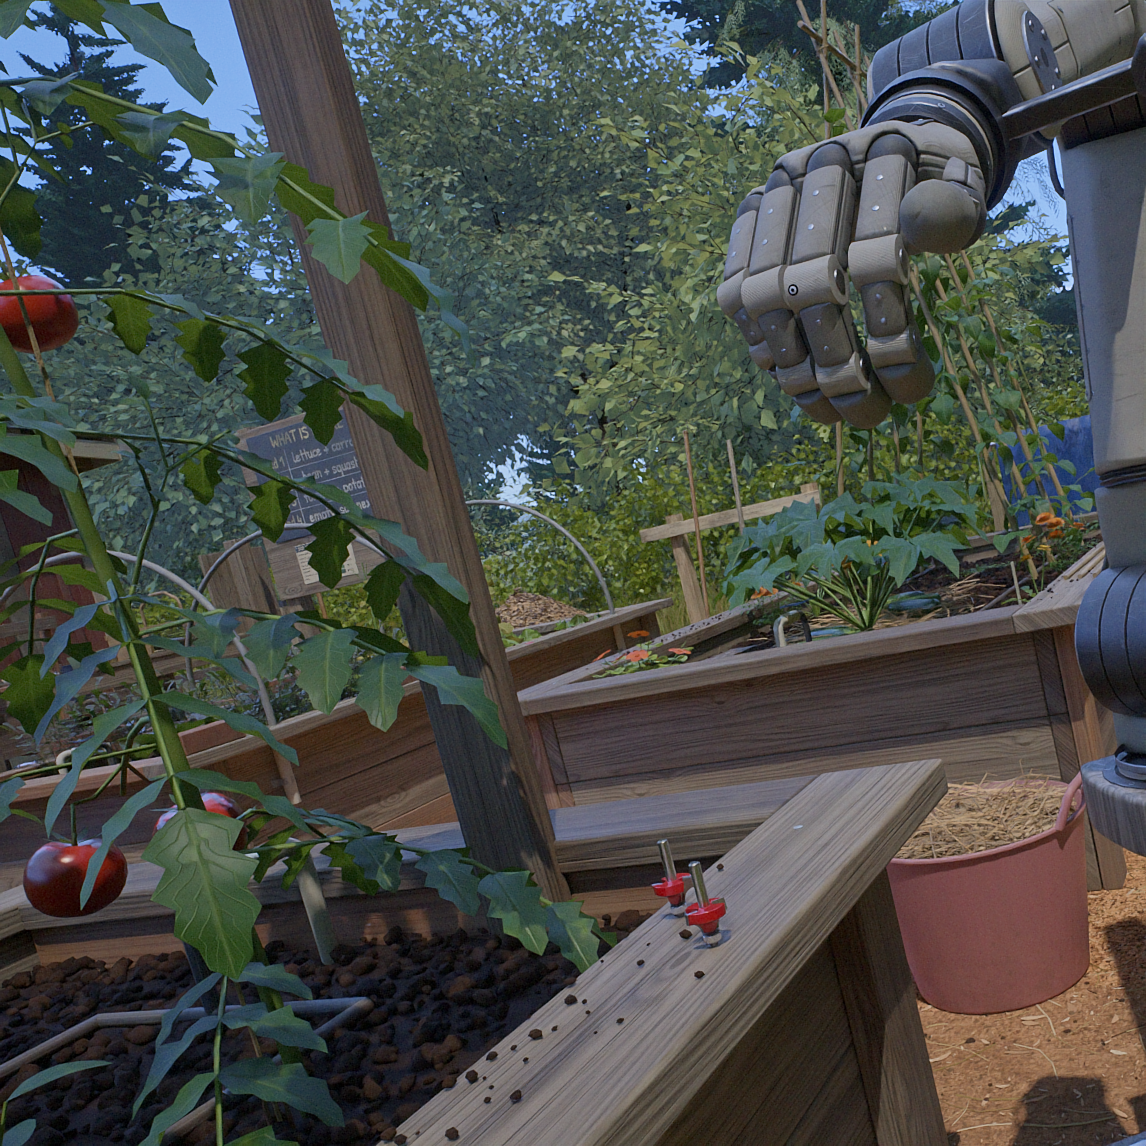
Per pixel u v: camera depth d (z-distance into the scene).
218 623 0.794
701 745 2.530
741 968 0.751
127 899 1.440
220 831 0.613
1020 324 10.338
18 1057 1.132
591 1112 0.603
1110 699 0.908
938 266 3.605
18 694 0.994
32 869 0.873
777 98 11.241
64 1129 0.986
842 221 0.376
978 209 0.379
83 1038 1.188
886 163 0.375
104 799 3.194
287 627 0.787
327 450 5.891
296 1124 0.898
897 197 0.368
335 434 5.854
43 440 0.779
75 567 0.911
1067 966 1.898
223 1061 1.074
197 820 0.618
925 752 2.359
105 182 27.476
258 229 15.191
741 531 7.736
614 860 1.183
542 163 22.738
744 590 2.473
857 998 1.077
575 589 12.243
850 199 0.382
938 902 1.838
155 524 14.794
